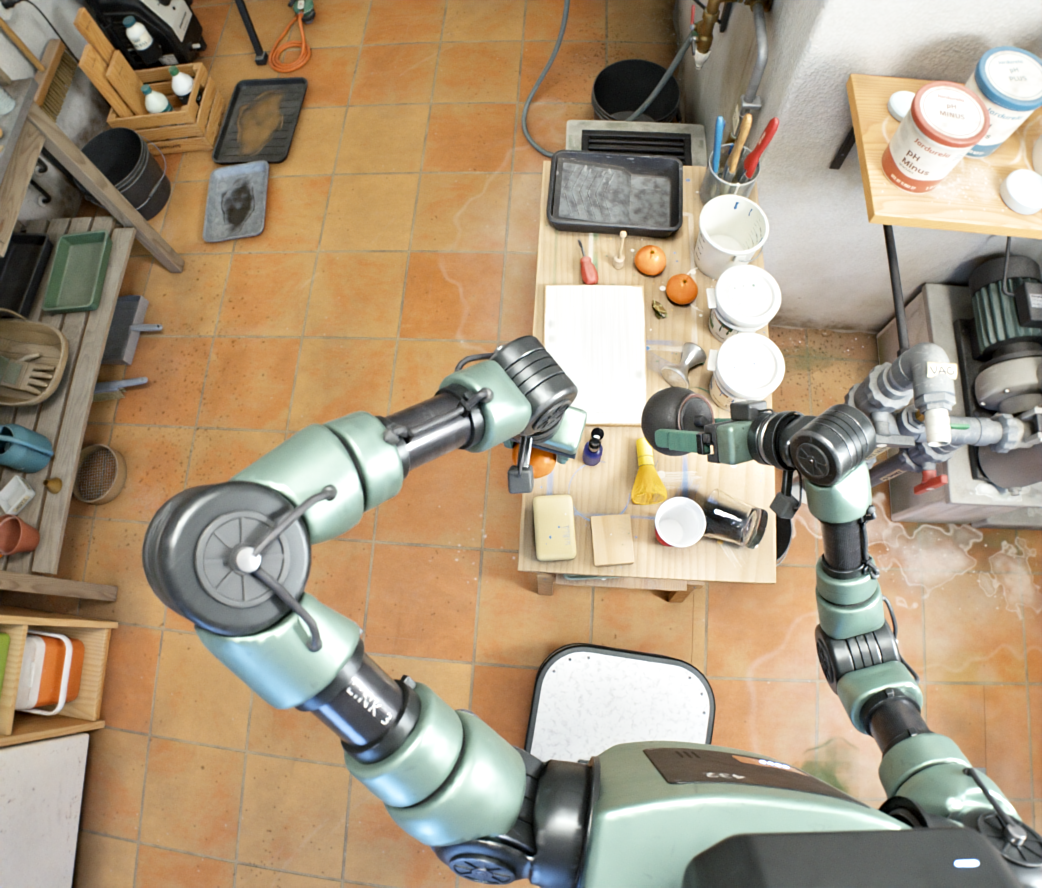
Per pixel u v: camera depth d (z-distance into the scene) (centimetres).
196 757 181.8
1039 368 132.6
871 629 76.8
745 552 112.2
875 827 45.0
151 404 211.6
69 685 179.8
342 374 208.5
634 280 126.7
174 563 37.4
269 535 39.9
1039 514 172.5
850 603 75.2
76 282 190.5
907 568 180.0
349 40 246.1
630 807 47.1
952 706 169.1
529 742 152.8
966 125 85.2
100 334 185.2
